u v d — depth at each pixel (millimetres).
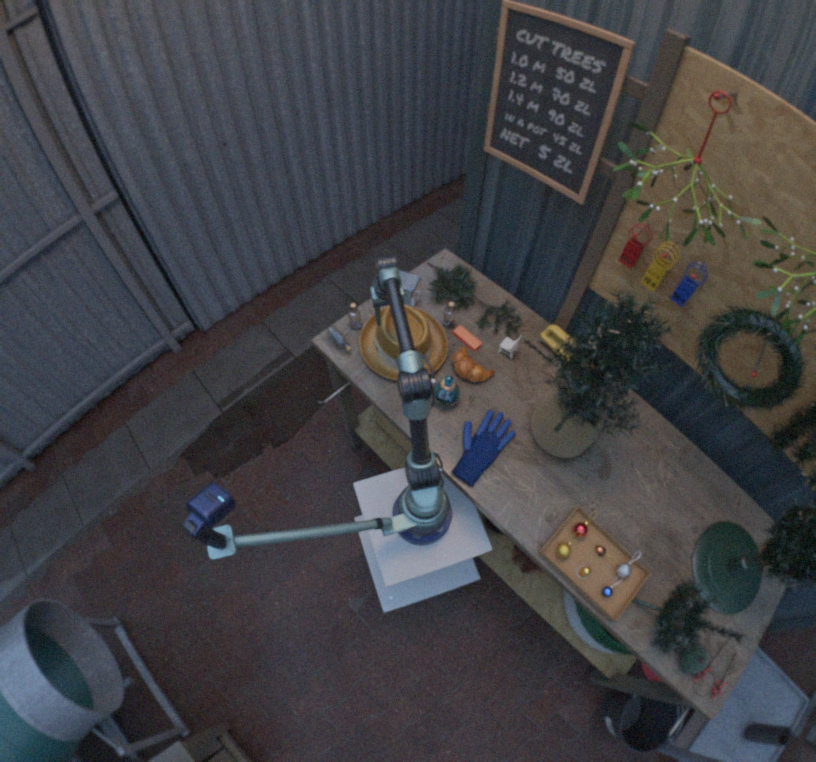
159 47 1183
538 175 1046
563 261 1421
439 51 2144
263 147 1887
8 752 579
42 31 822
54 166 1201
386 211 2876
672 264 832
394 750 1387
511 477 1114
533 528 1044
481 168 1409
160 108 1386
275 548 1818
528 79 866
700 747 1101
